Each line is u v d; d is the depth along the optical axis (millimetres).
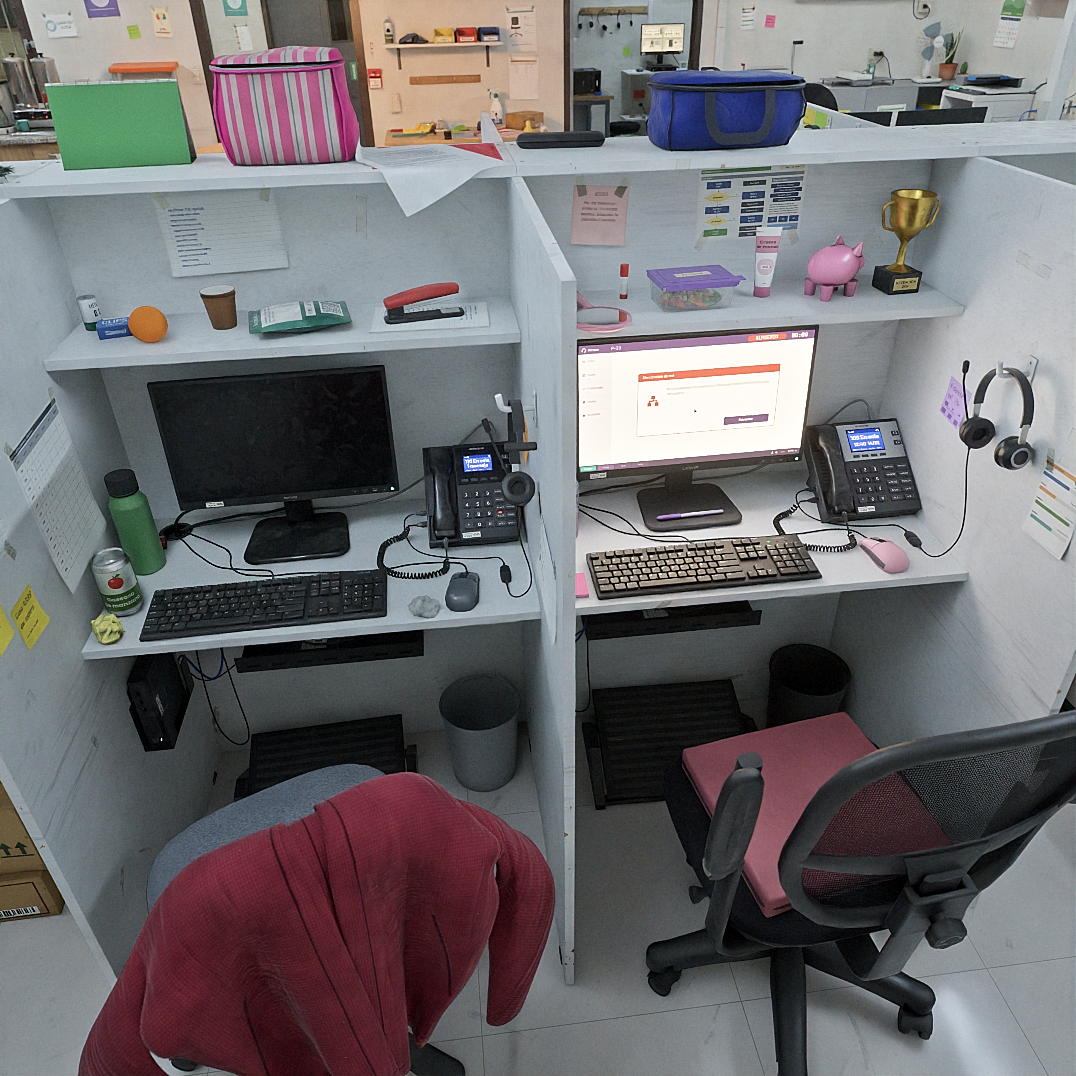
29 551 1367
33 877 1829
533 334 1319
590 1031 1671
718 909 1341
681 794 1603
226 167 1502
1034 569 1475
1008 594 1551
